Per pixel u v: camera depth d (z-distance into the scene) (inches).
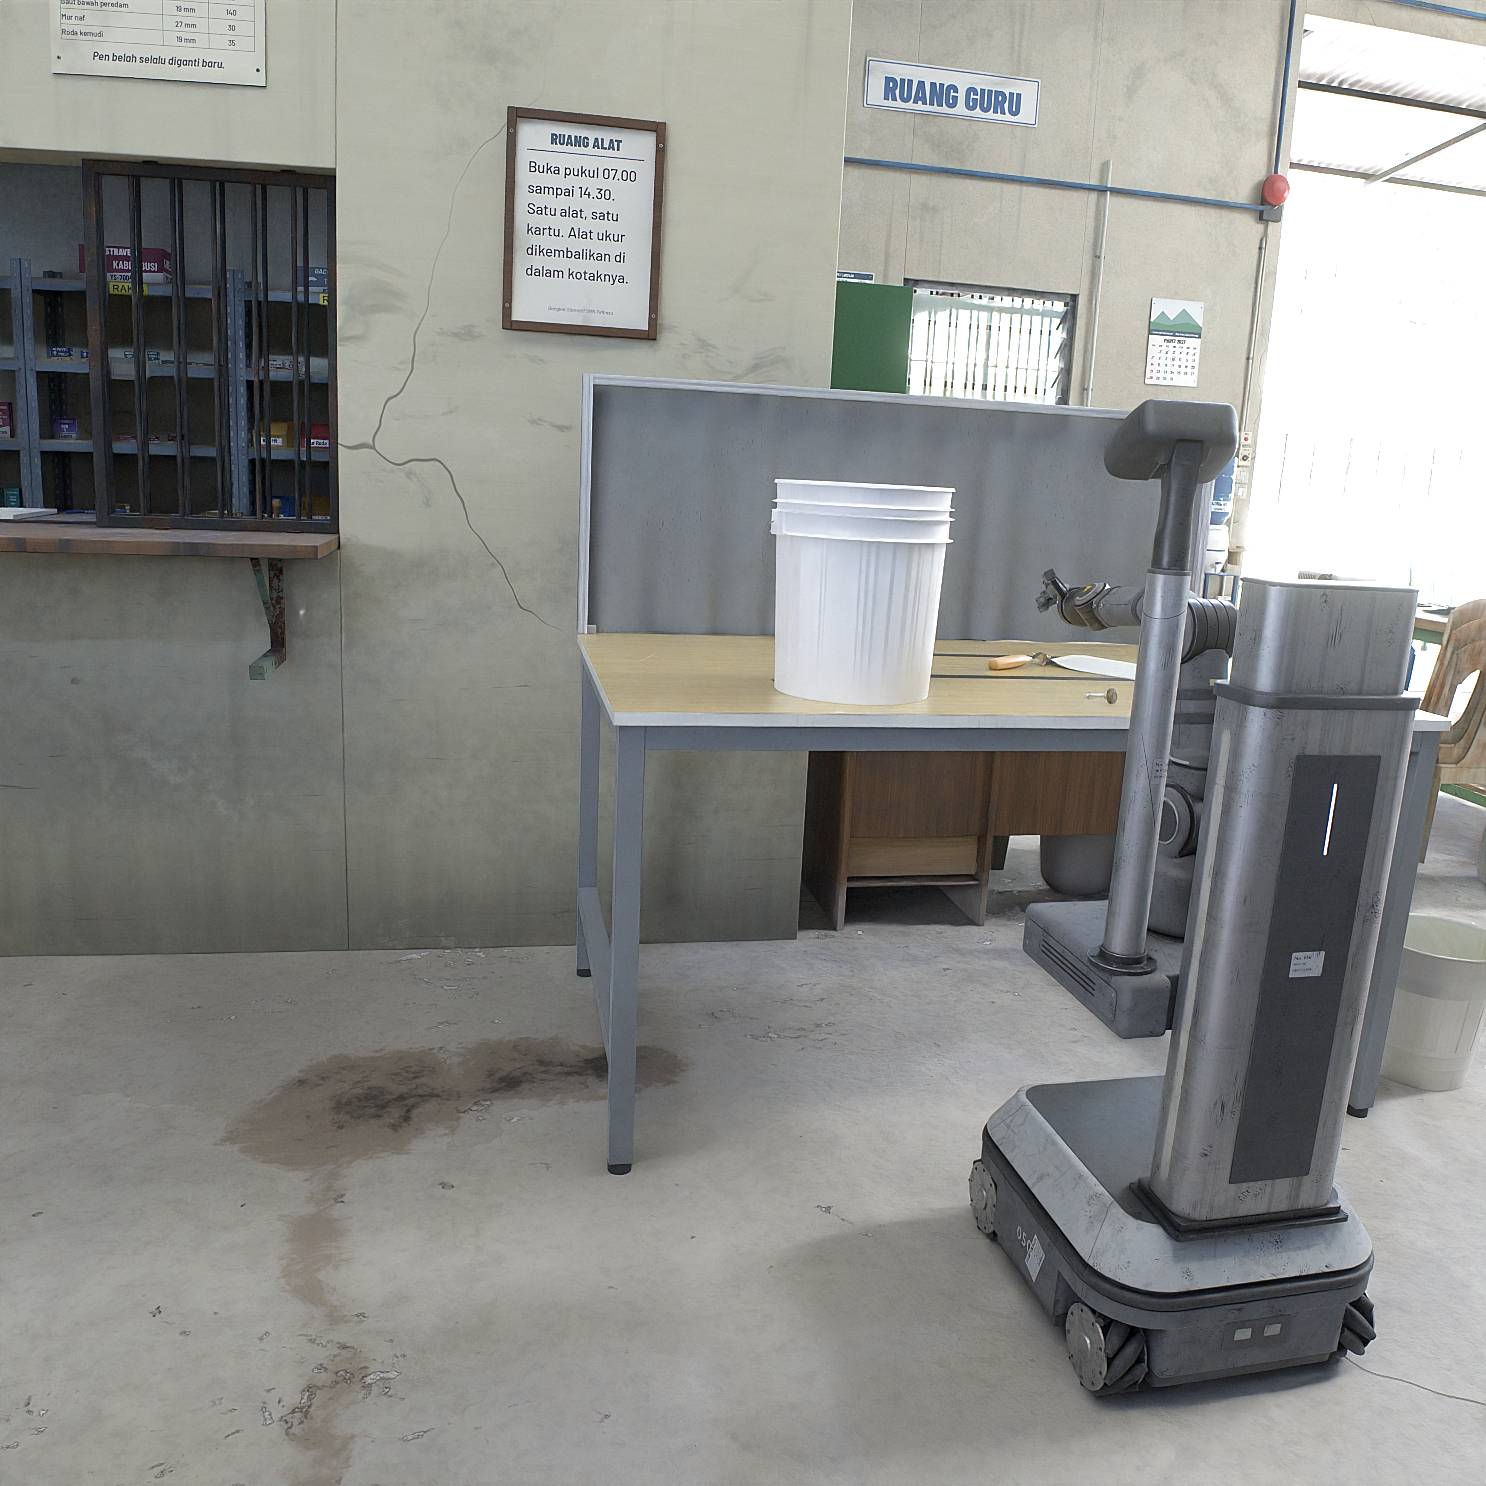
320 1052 94.06
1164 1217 60.73
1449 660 132.58
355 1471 54.70
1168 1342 59.62
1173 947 64.81
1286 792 55.22
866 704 78.77
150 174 98.41
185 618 104.45
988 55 242.79
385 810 111.47
